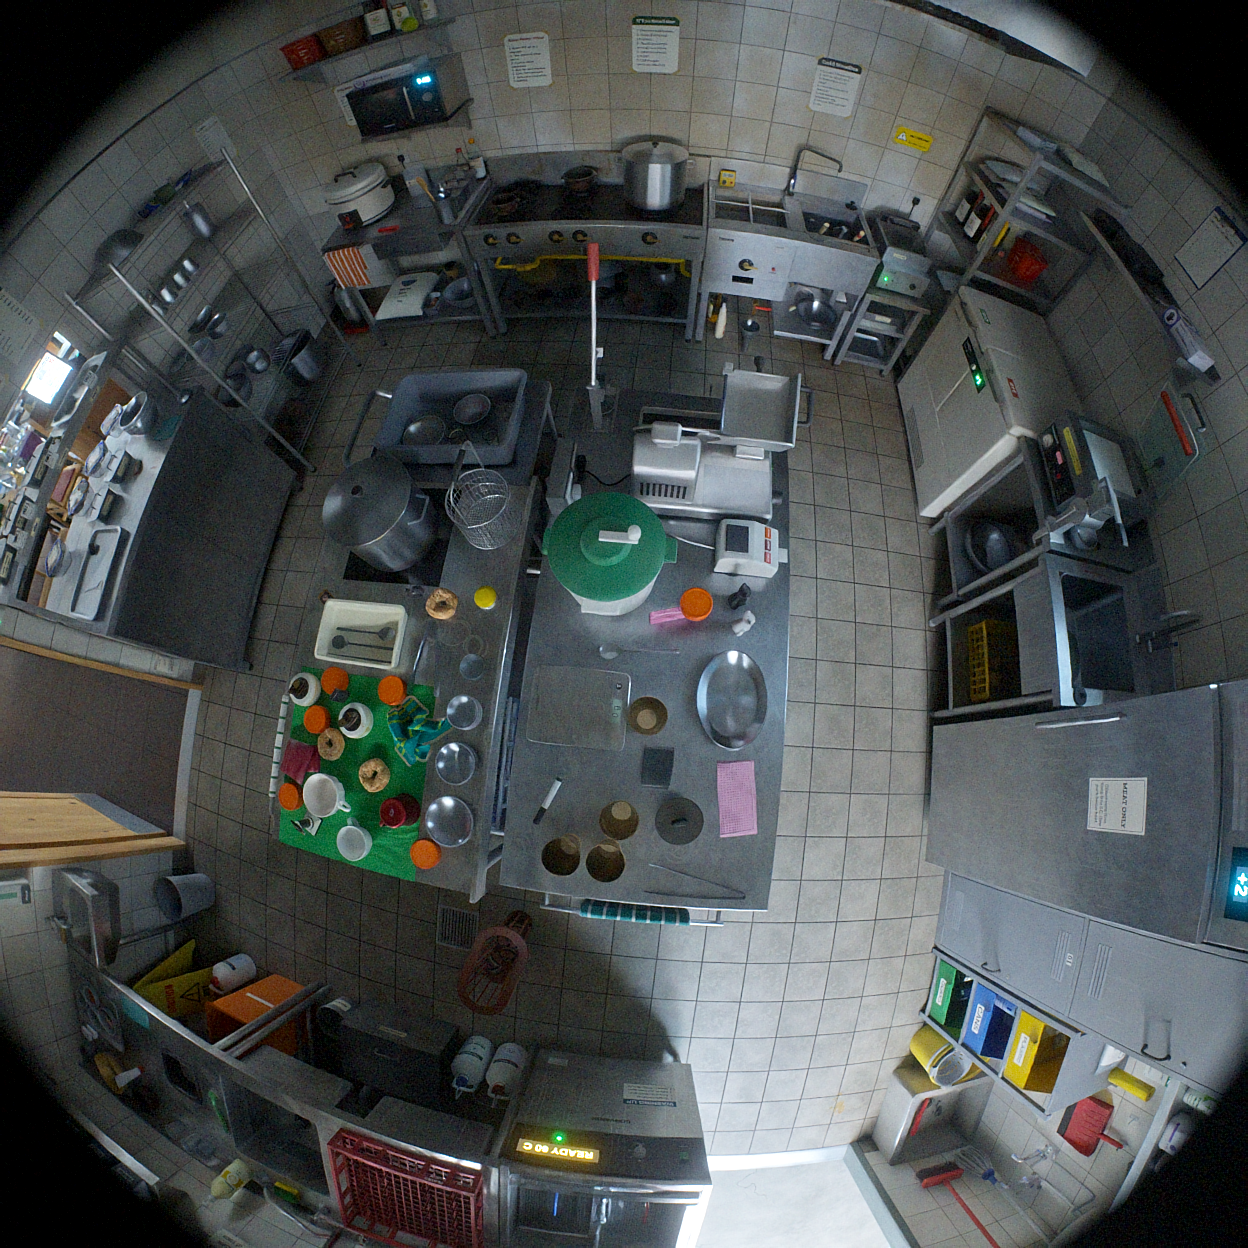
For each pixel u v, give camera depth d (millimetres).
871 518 2265
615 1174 893
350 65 1094
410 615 1278
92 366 977
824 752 1997
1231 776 540
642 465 1146
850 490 2303
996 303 1621
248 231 1644
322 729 1176
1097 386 1418
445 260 2489
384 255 1893
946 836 1637
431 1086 1392
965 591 1904
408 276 2399
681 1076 1447
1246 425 699
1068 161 936
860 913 1816
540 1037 1694
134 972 1292
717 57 1203
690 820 1066
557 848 1099
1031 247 1460
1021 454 1492
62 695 2057
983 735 1526
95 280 864
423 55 1082
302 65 928
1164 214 734
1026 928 1222
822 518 2264
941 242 1917
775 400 1204
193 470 1529
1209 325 741
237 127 1173
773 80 1275
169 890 1636
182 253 1302
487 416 1434
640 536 1089
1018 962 1197
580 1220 901
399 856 1119
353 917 1818
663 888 1104
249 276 1800
